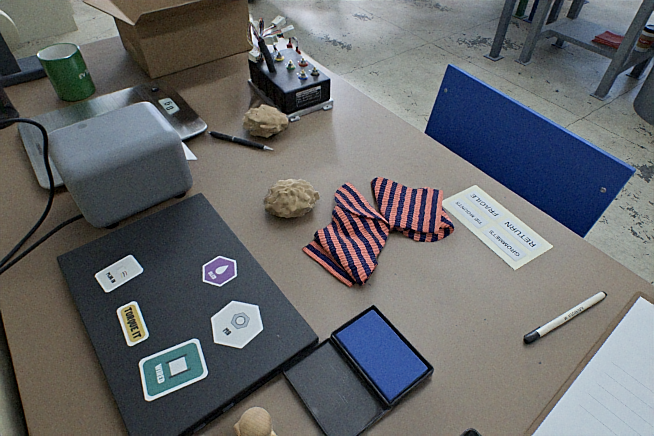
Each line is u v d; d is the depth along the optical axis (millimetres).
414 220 654
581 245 639
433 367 491
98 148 587
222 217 676
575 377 496
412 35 2871
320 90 865
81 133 611
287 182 671
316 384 489
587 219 741
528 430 456
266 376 486
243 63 1033
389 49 2725
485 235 651
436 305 566
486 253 628
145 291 554
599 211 721
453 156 786
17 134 827
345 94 936
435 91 2368
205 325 520
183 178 668
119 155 585
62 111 844
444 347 525
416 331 539
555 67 2568
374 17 3080
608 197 703
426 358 515
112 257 592
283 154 788
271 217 676
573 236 651
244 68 1015
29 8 2680
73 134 610
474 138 896
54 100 913
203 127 809
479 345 527
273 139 820
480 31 2921
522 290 583
